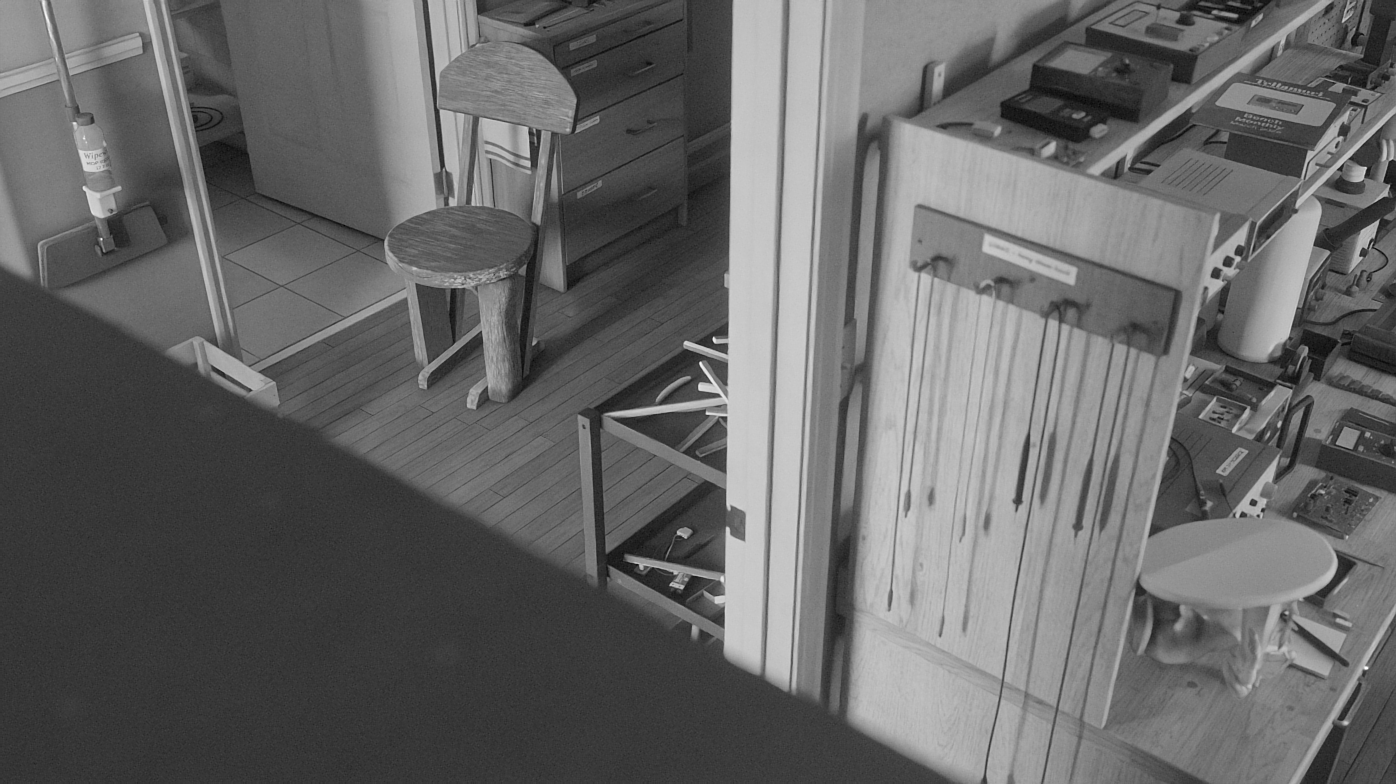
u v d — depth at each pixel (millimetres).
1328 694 2022
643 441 2391
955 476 1920
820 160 1696
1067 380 1738
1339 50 2998
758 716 505
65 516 591
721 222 4914
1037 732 2046
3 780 477
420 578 563
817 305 1806
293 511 596
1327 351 2748
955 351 1826
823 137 1679
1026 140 1757
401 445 3821
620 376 4112
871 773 484
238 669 520
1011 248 1689
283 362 4150
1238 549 1829
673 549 2701
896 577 2078
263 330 4294
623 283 4557
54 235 3387
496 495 3648
